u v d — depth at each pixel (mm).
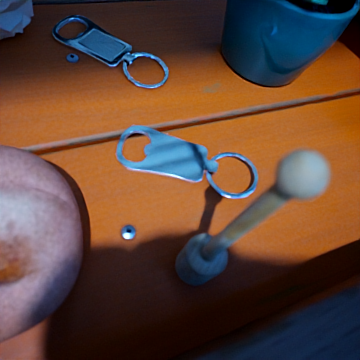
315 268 182
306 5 207
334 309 120
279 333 112
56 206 132
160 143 194
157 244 169
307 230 192
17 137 181
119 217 172
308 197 73
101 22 239
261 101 235
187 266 147
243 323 159
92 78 212
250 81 243
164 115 210
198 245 146
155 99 215
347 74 272
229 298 164
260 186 200
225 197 191
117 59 221
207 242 147
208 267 142
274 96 241
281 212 194
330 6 218
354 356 113
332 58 278
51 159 179
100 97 206
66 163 180
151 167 185
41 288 121
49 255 122
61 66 212
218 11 276
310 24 187
